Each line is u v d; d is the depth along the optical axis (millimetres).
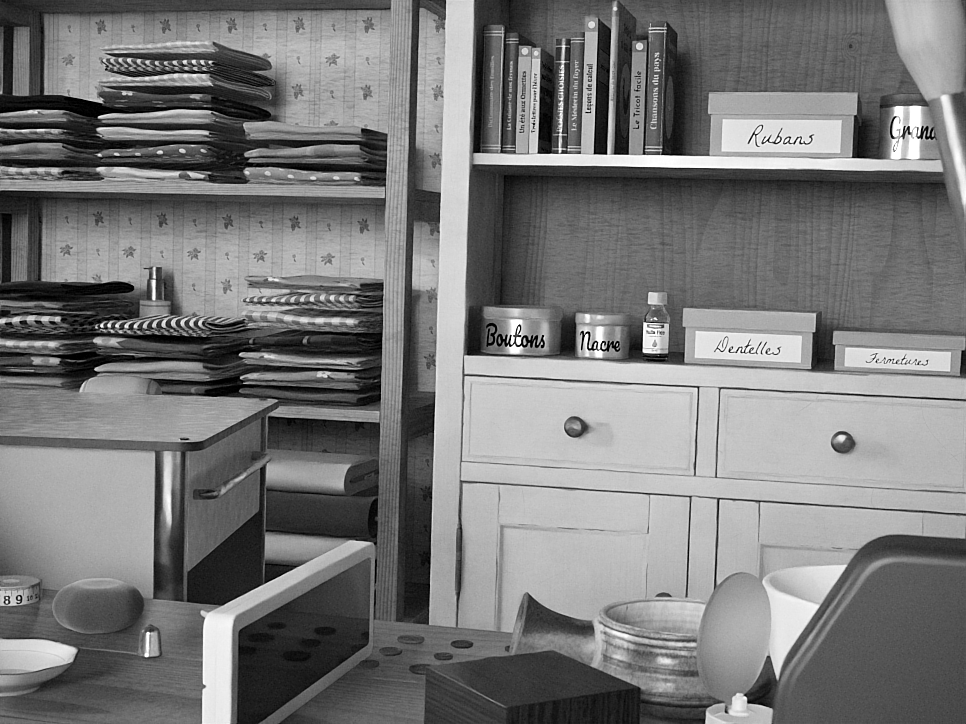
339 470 2496
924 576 566
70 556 1530
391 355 2383
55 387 2582
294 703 1020
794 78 2555
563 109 2398
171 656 1152
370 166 2489
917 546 571
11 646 1099
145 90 2578
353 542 1159
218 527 1701
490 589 2386
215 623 918
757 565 2283
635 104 2367
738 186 2589
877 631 572
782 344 2321
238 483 1677
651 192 2626
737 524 2286
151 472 1520
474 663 843
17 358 2592
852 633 574
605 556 2344
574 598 2360
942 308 2520
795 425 2255
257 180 2473
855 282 2552
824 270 2563
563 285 2674
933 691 568
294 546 2517
